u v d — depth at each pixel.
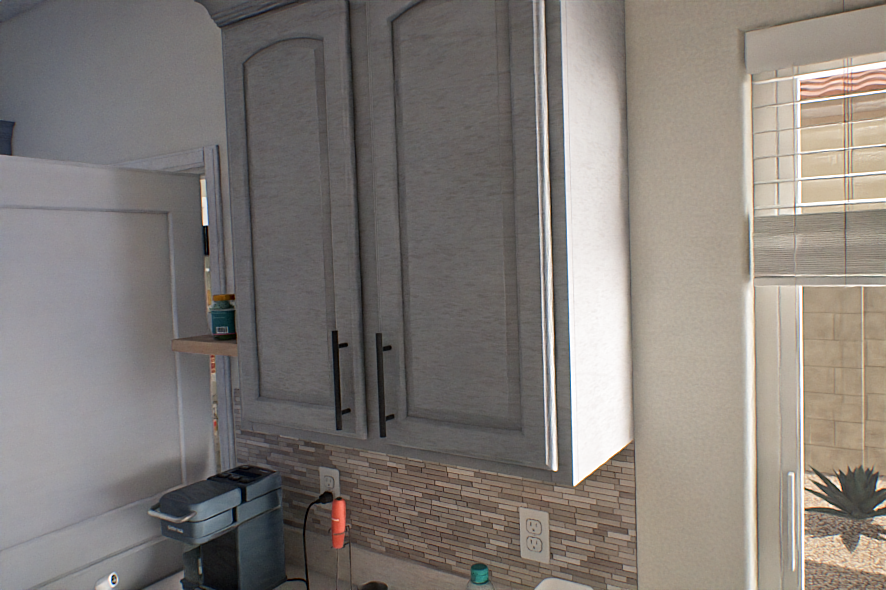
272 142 1.368
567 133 1.046
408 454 1.247
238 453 1.984
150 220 1.857
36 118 2.538
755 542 1.248
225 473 1.733
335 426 1.317
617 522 1.342
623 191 1.266
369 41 1.215
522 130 1.053
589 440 1.119
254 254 1.430
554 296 1.063
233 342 1.681
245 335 1.450
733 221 1.193
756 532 1.258
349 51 1.257
